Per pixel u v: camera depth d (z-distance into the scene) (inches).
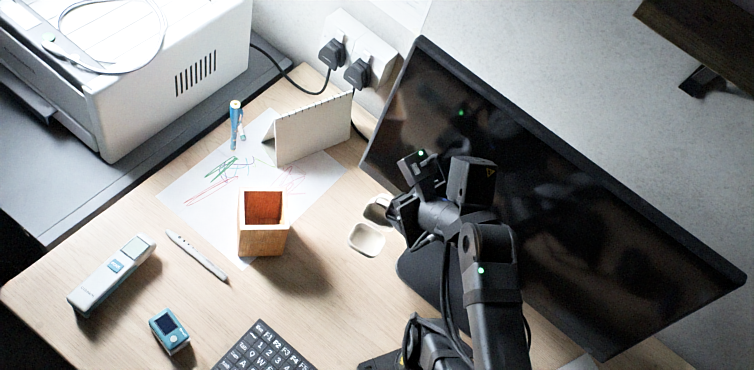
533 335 45.69
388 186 43.42
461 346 34.48
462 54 42.07
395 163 41.49
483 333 28.61
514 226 38.40
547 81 39.23
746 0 24.14
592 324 39.49
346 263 44.78
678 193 38.69
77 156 45.09
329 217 46.30
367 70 45.57
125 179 45.10
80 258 40.41
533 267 39.57
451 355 34.90
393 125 39.44
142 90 42.14
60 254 40.24
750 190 35.69
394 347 42.58
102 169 45.05
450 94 35.19
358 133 50.60
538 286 40.35
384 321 43.32
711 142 35.21
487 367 27.86
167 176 44.72
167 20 44.02
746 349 43.62
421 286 44.84
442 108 36.16
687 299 34.02
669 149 37.09
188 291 41.01
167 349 38.29
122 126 43.04
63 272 39.73
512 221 38.25
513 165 35.55
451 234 33.11
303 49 52.51
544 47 37.79
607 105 37.71
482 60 41.34
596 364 45.82
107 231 41.69
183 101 47.44
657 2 23.33
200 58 45.41
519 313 29.44
